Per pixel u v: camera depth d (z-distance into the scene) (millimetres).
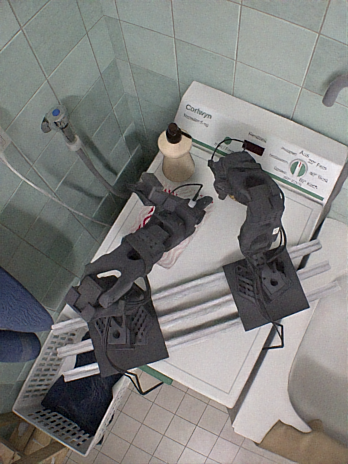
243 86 845
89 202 1217
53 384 1446
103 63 938
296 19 616
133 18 805
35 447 1295
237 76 825
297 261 791
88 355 1478
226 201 840
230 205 836
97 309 493
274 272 684
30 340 892
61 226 1107
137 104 1146
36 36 672
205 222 821
